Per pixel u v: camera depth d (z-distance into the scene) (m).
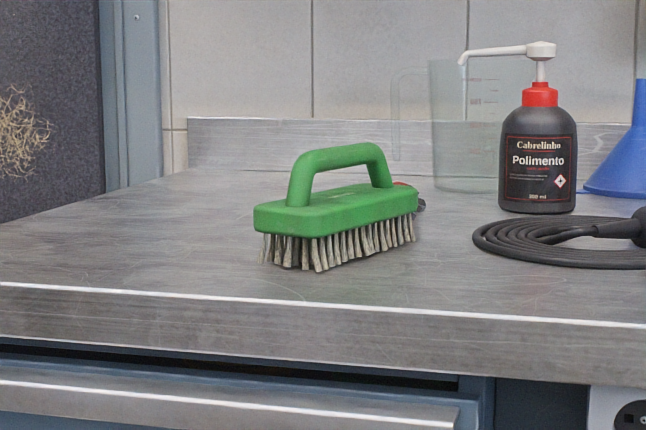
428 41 1.243
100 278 0.699
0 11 1.334
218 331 0.651
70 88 1.324
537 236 0.833
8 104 1.353
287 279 0.694
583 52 1.196
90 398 0.671
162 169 1.357
